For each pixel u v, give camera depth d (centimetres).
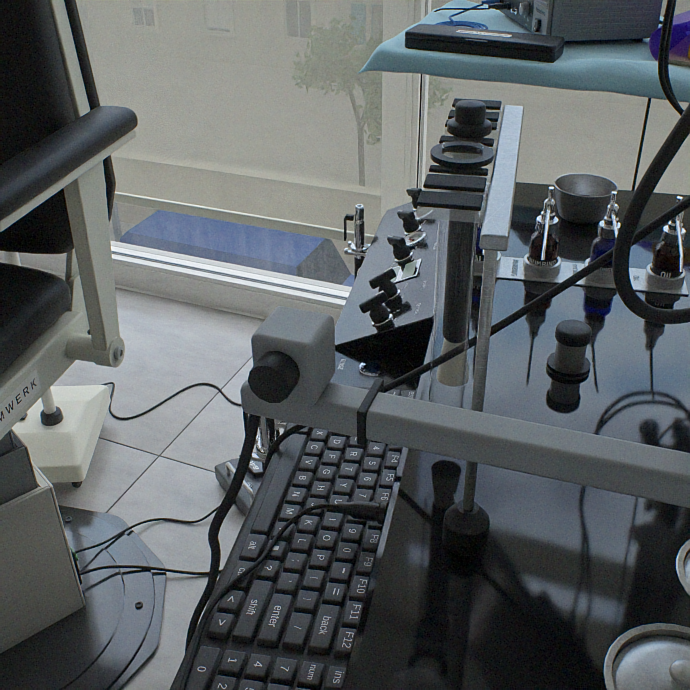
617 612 57.3
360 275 111.1
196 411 219.1
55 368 127.1
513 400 78.0
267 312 256.7
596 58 130.5
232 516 186.5
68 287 129.9
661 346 85.3
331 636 60.2
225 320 257.5
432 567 61.1
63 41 121.2
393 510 66.1
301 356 40.0
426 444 40.9
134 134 122.1
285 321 41.5
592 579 59.8
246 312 260.1
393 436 41.4
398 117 194.8
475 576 60.3
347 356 95.2
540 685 52.6
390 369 92.9
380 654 54.8
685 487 37.1
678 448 71.8
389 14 183.3
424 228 115.3
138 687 149.9
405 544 63.1
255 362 41.2
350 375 92.0
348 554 66.8
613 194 93.4
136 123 121.2
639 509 65.7
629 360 83.3
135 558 174.4
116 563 173.1
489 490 67.9
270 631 60.9
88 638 157.0
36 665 151.9
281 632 61.1
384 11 196.1
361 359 94.6
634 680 52.9
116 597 165.3
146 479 197.1
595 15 135.7
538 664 53.9
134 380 231.3
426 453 71.9
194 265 266.8
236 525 184.1
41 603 155.9
